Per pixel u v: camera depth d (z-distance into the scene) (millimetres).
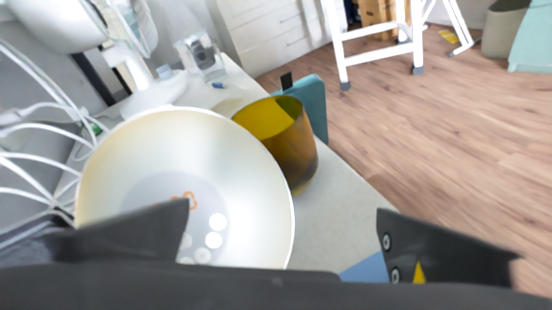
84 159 540
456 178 1121
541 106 1265
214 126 206
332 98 1864
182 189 202
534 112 1250
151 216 89
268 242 204
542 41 1341
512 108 1305
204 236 202
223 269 56
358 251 232
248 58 2360
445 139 1294
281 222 207
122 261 56
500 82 1467
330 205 276
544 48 1346
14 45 643
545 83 1366
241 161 203
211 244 202
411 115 1493
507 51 1582
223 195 201
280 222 206
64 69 687
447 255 76
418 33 1582
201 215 202
